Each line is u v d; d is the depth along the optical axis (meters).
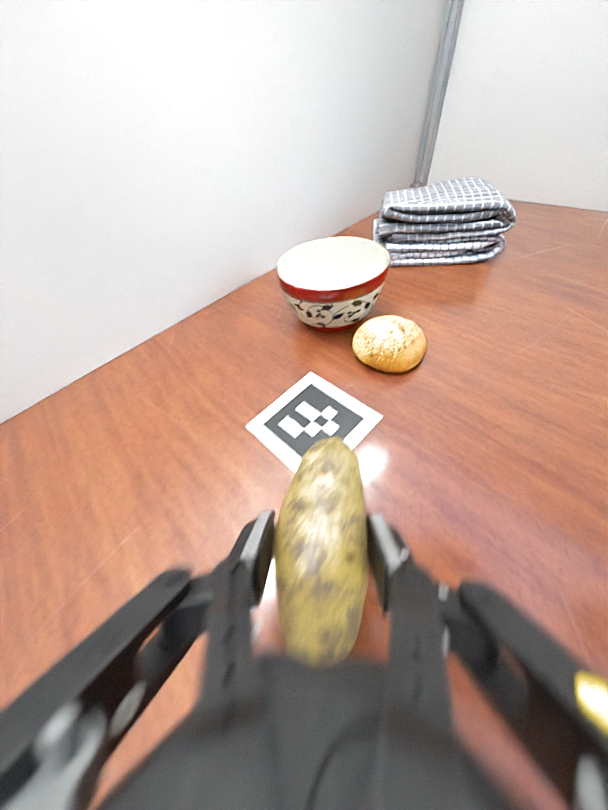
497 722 0.126
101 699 0.059
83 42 0.205
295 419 0.252
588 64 0.357
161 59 0.237
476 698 0.132
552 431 0.212
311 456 0.142
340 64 0.345
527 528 0.174
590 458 0.195
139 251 0.305
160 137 0.265
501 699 0.067
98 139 0.238
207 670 0.054
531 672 0.058
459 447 0.214
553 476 0.191
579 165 0.416
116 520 0.214
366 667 0.060
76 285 0.283
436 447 0.217
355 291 0.259
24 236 0.239
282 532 0.123
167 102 0.255
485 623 0.070
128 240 0.293
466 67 0.438
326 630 0.101
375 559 0.109
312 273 0.354
